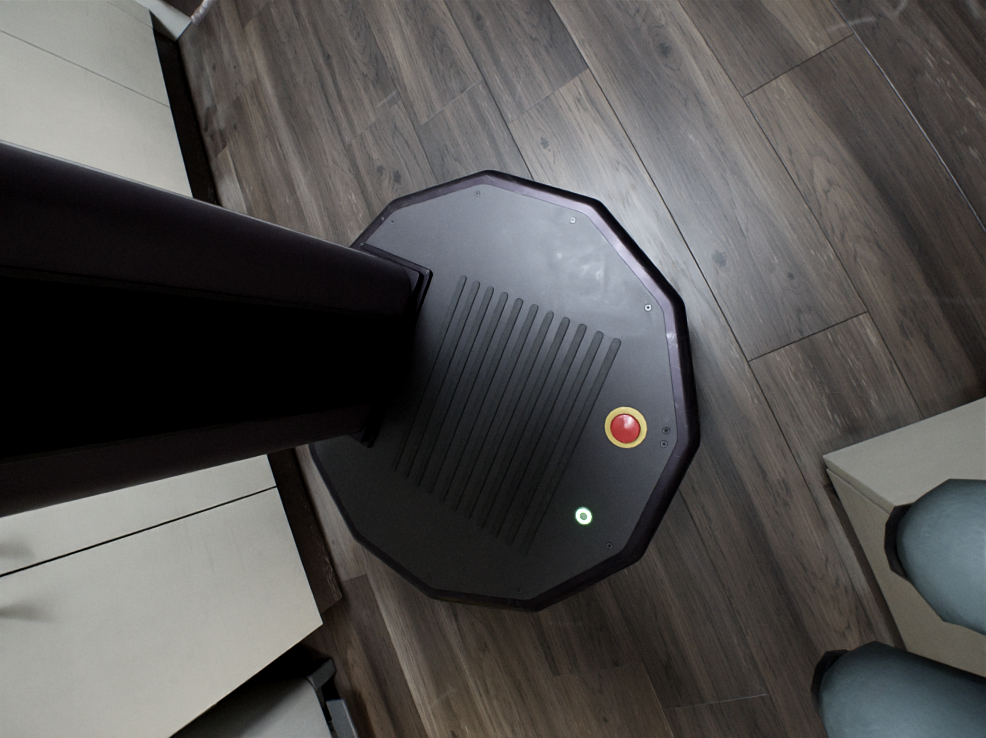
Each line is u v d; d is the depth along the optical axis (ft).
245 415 1.369
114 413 1.000
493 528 1.817
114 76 3.169
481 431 1.837
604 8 2.413
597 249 1.636
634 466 1.586
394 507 2.032
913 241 1.847
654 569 2.331
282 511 2.962
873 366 1.920
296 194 3.427
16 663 1.552
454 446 1.896
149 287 0.959
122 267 0.896
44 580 1.750
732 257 2.167
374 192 3.099
